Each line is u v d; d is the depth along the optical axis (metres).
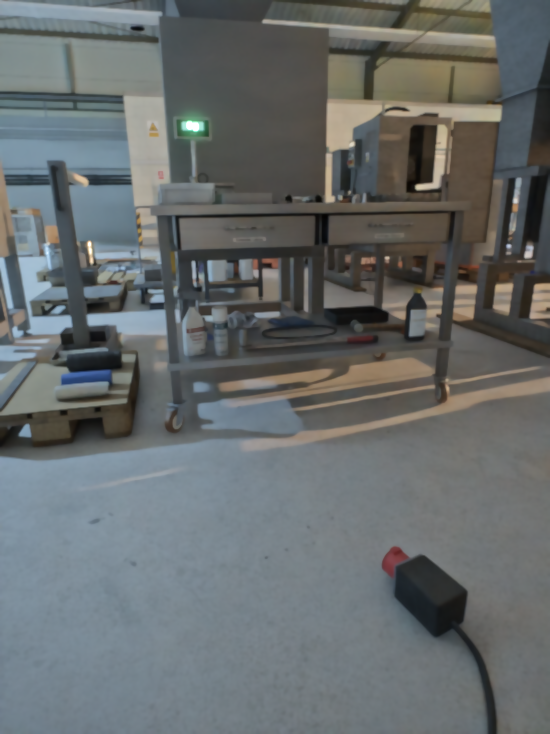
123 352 2.517
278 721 0.807
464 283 5.748
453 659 0.914
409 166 5.223
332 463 1.642
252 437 1.845
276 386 2.392
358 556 1.193
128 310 4.433
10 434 1.908
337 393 2.284
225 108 2.351
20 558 1.207
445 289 2.018
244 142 2.418
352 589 1.089
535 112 3.012
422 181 5.246
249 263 4.781
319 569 1.152
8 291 5.751
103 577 1.139
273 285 5.861
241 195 1.721
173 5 2.549
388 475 1.560
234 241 1.728
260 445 1.780
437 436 1.827
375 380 2.453
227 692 0.858
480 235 5.368
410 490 1.474
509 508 1.376
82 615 1.030
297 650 0.939
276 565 1.168
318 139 2.496
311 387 2.369
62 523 1.344
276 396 2.260
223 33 2.252
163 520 1.349
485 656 0.919
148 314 4.233
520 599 1.052
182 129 2.204
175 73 2.256
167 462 1.668
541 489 1.467
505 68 3.174
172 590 1.095
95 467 1.643
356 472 1.582
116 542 1.261
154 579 1.129
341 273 5.803
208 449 1.756
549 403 2.121
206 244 1.709
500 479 1.526
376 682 0.872
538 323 3.041
